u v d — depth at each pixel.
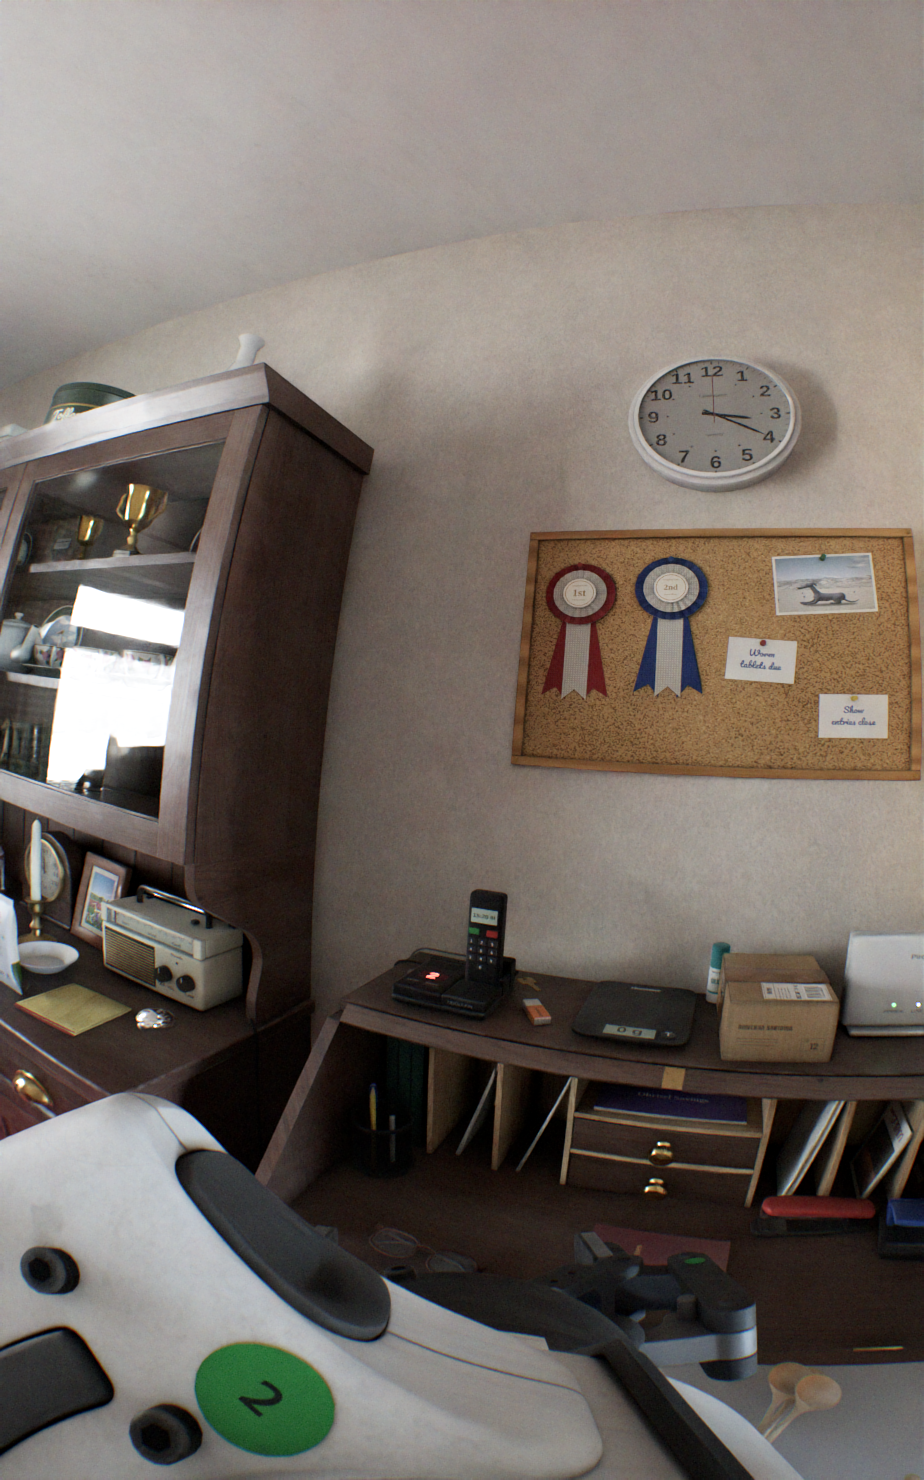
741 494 0.967
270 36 0.687
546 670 0.975
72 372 1.666
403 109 0.893
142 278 1.345
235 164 0.997
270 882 0.869
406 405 1.193
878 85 0.734
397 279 1.305
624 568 0.980
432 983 0.708
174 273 1.342
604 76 0.811
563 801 0.929
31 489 1.021
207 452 0.996
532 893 0.906
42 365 1.720
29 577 1.048
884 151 0.886
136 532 1.043
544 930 0.886
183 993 0.798
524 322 1.168
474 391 1.156
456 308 1.228
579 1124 0.606
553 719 0.954
